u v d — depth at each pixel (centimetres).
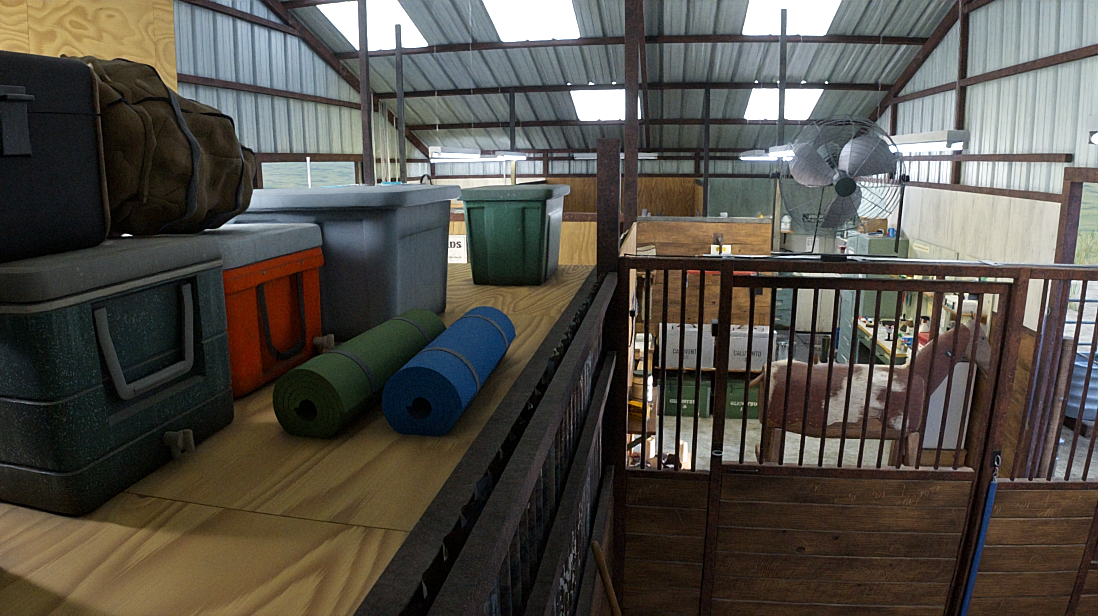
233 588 76.6
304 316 166.3
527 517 124.3
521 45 734.8
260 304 147.2
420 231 197.7
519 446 106.6
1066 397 260.3
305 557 84.1
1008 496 273.4
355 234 179.5
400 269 186.7
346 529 91.3
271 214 180.9
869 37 670.7
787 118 922.0
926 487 288.2
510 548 115.2
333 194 173.1
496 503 88.3
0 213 86.4
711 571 305.4
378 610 71.6
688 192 1079.3
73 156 99.6
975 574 279.1
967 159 568.6
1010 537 277.3
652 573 311.5
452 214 484.9
